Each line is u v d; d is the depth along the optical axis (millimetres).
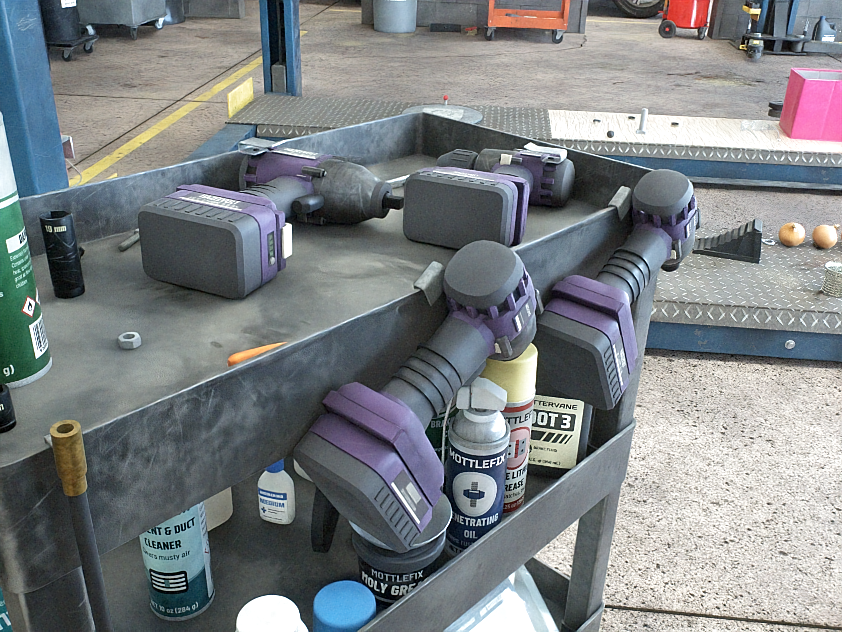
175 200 793
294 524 997
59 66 5834
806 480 1895
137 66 5907
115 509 522
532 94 5432
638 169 987
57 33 5946
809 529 1748
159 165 3865
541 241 776
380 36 7382
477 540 892
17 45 1926
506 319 659
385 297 796
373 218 984
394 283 824
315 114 4110
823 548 1698
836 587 1602
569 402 1028
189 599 854
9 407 583
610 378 806
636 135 3910
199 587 857
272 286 811
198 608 866
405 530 631
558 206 1032
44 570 498
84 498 485
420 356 642
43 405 618
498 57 6606
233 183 1009
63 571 509
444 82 5696
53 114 2102
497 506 919
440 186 875
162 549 817
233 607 880
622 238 896
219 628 855
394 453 589
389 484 591
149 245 789
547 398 1031
